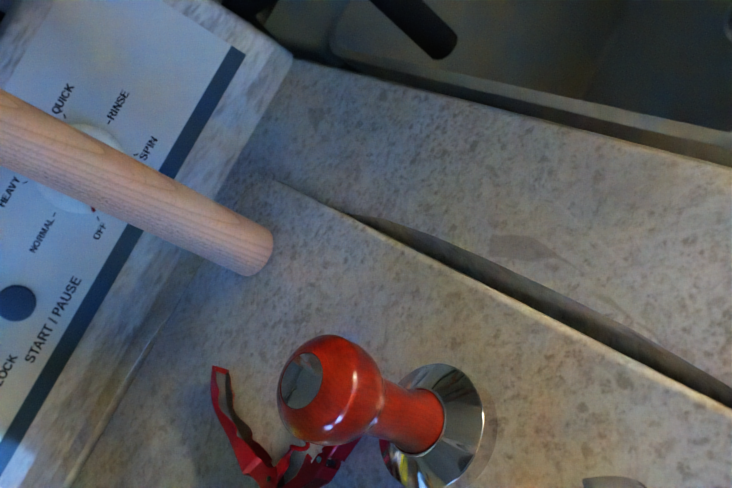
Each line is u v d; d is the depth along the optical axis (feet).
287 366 0.954
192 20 1.748
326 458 1.213
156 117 1.752
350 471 1.221
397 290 1.310
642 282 1.044
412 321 1.260
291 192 1.627
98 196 1.325
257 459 1.317
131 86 1.723
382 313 1.312
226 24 1.775
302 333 1.425
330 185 1.578
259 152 1.804
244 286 1.601
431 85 1.880
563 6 2.654
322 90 1.734
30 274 1.717
